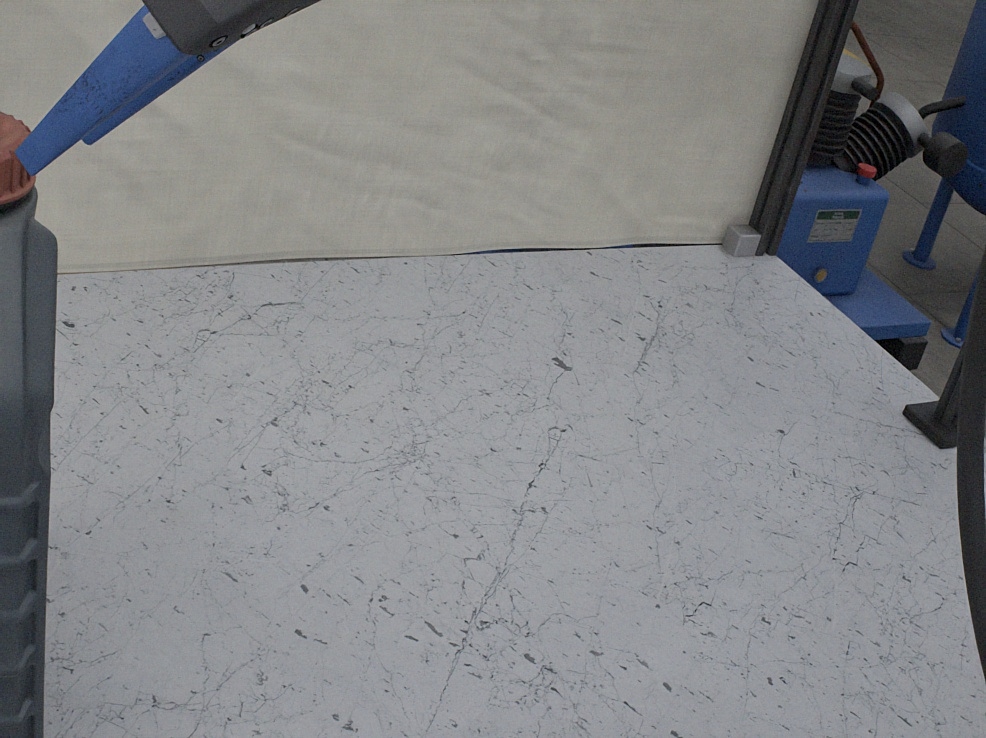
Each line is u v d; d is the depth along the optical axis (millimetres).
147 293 1291
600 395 1303
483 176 1441
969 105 3372
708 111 1529
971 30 3388
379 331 1318
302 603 989
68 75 1192
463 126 1396
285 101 1299
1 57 1156
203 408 1159
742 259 1615
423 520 1096
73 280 1283
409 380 1258
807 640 1065
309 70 1293
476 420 1227
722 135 1555
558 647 1005
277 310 1312
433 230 1449
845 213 3151
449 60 1351
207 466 1096
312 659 944
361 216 1406
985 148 3343
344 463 1136
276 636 955
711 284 1543
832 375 1427
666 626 1047
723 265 1590
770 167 1593
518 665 981
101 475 1059
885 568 1164
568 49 1407
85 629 921
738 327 1472
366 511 1091
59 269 1288
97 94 595
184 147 1277
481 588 1042
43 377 666
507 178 1460
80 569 968
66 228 1269
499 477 1164
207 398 1172
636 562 1105
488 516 1117
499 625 1012
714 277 1559
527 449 1206
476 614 1017
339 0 1267
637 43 1435
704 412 1315
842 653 1060
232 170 1313
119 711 868
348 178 1377
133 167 1265
